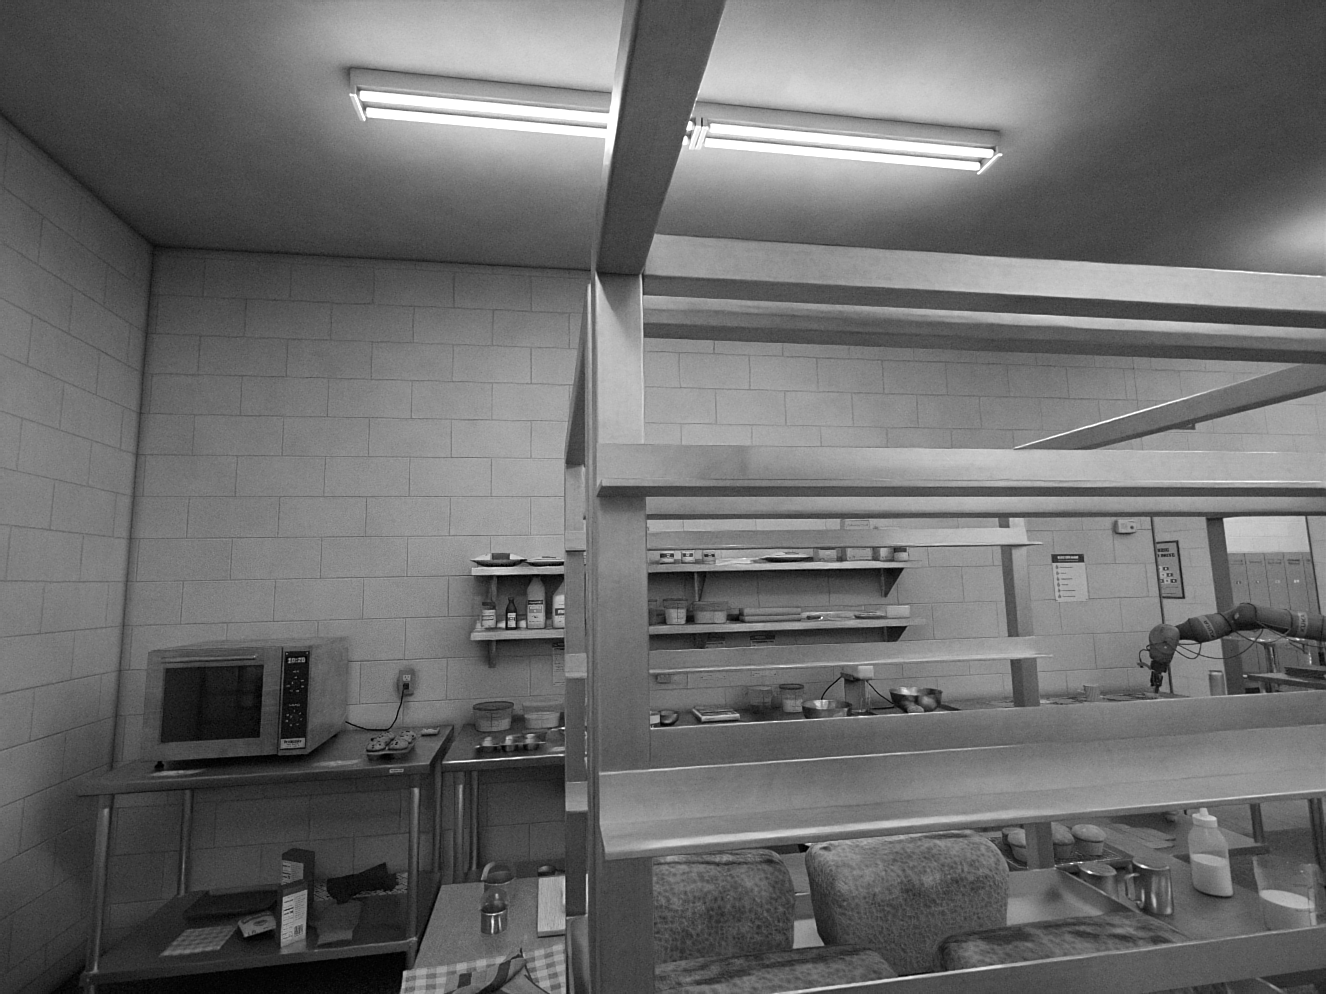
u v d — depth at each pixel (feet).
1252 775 1.200
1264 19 7.145
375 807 10.774
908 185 10.029
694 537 2.983
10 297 8.304
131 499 10.734
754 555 12.337
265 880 10.393
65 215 9.253
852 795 1.092
